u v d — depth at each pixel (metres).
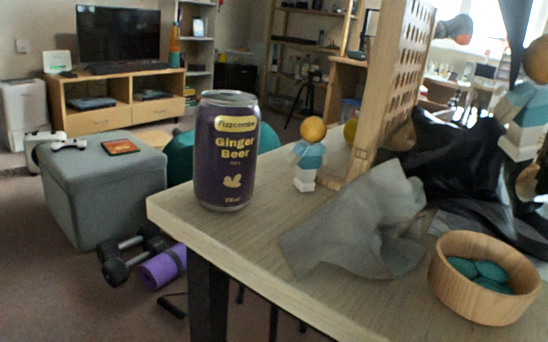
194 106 3.288
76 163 1.235
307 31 3.493
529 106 0.192
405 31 0.367
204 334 0.417
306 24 3.476
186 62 3.321
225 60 3.508
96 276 1.173
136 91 2.987
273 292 0.266
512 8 0.151
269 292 0.269
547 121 0.201
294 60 3.686
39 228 1.362
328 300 0.243
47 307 0.996
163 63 2.587
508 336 0.221
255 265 0.271
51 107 2.148
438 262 0.255
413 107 0.568
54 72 2.121
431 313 0.239
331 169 0.480
